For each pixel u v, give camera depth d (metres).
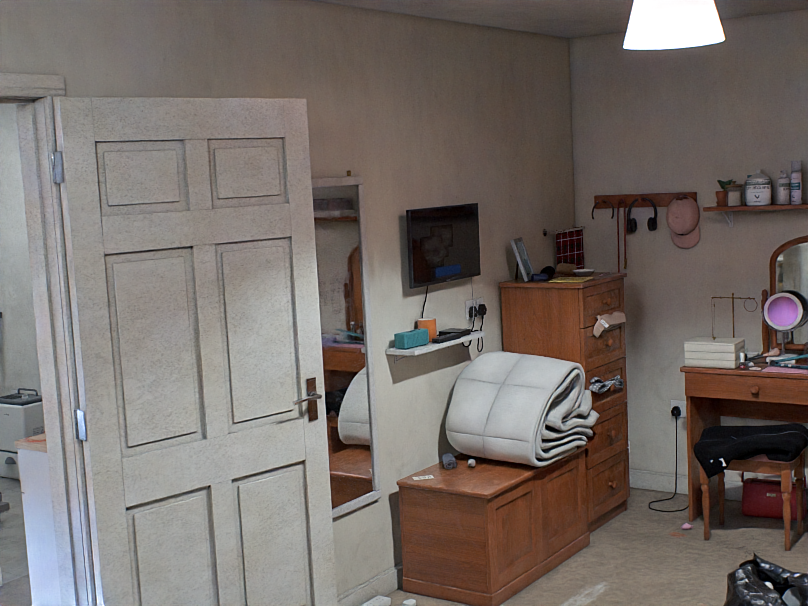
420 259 4.746
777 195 5.359
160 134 3.435
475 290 5.250
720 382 5.248
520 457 4.702
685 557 4.959
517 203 5.553
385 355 4.679
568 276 5.485
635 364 5.981
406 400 4.813
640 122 5.793
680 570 4.806
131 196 3.386
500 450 4.751
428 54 4.882
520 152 5.564
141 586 3.478
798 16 5.281
